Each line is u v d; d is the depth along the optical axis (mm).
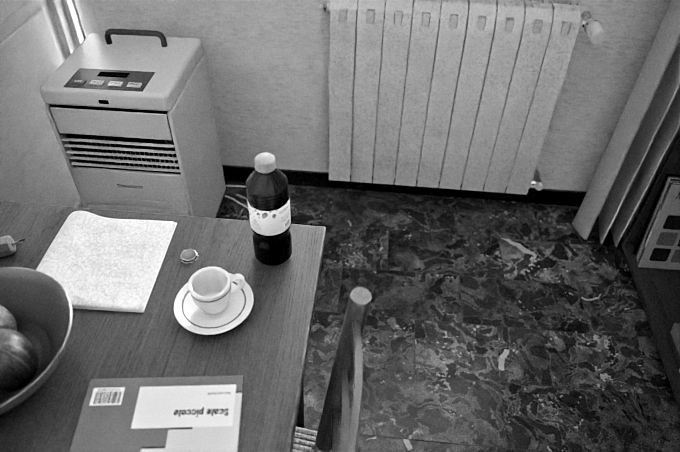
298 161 2170
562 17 1588
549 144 2006
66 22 1772
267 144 2127
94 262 921
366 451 1471
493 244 2024
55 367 723
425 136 1886
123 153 1624
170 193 1694
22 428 719
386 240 2029
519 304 1829
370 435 1503
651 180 1733
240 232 984
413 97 1788
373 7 1619
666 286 1790
